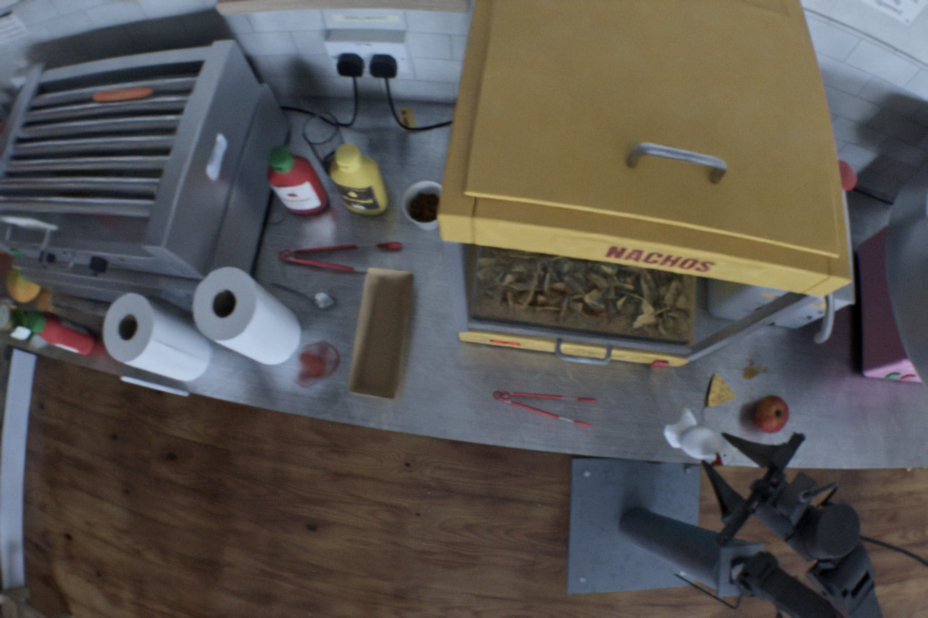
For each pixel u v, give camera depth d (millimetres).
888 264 798
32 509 1778
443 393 1001
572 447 981
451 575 1782
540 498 1841
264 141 998
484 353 1017
